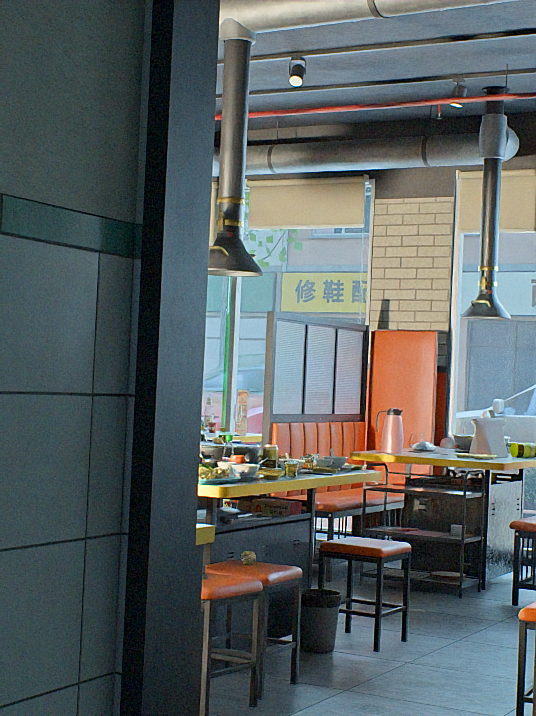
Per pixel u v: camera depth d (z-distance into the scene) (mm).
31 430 1673
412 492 7153
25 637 1675
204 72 1922
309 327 8041
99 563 1813
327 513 7381
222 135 5427
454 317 8768
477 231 8652
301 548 5574
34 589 1689
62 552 1738
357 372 8689
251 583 4428
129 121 1845
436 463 7081
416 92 8124
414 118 8906
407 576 5731
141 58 1867
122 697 1841
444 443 8344
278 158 8912
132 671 1834
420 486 7450
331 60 7418
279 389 7715
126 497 1855
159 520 1850
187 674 1930
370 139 8660
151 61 1859
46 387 1698
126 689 1838
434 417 8576
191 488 1924
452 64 7390
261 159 8980
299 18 5247
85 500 1780
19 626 1664
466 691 4839
